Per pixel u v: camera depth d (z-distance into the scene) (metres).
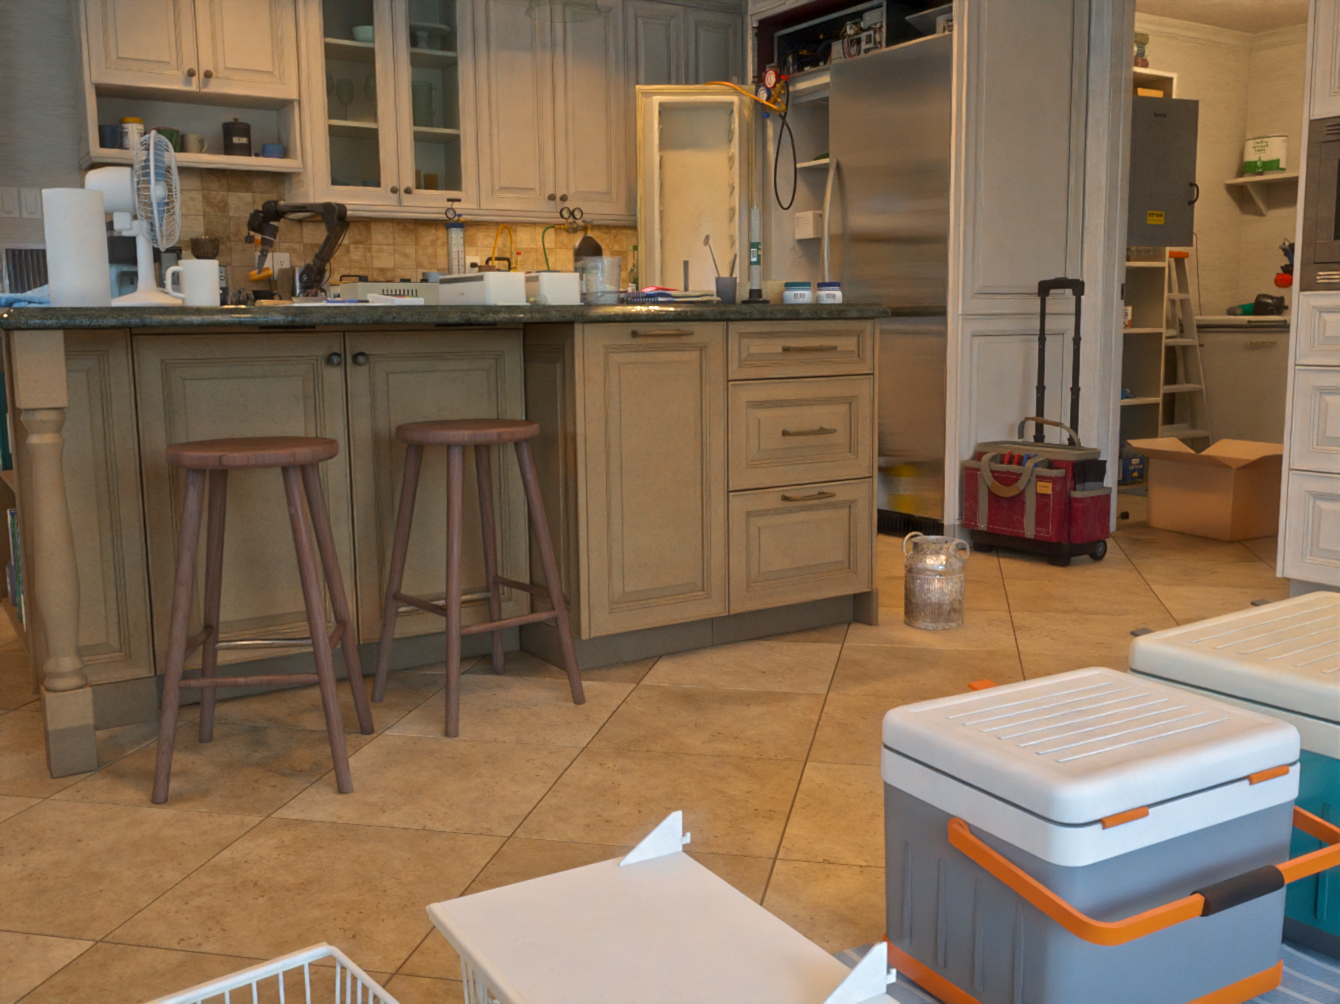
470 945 1.239
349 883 1.948
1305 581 3.659
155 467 2.710
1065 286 4.440
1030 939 1.409
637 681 3.019
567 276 2.964
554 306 2.876
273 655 2.890
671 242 5.454
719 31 5.995
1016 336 4.732
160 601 2.747
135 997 1.625
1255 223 7.146
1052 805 1.359
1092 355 4.878
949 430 4.599
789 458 3.315
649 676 3.060
